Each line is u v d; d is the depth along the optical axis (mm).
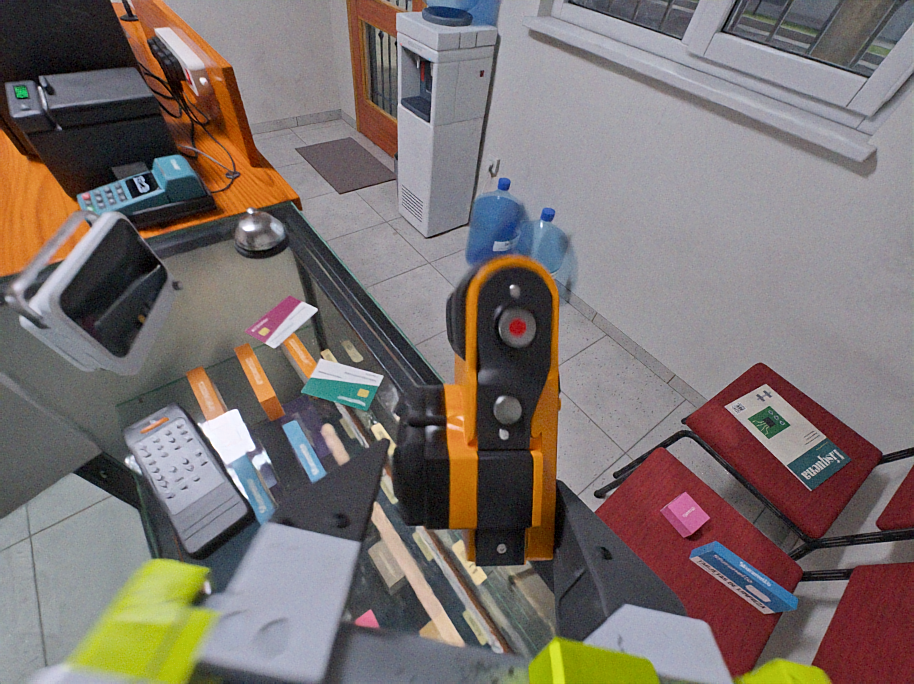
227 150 809
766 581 765
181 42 783
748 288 1325
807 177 1085
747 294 1335
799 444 1068
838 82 997
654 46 1305
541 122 1698
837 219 1072
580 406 1632
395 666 78
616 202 1578
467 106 1804
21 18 608
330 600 81
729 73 1180
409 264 2104
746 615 800
